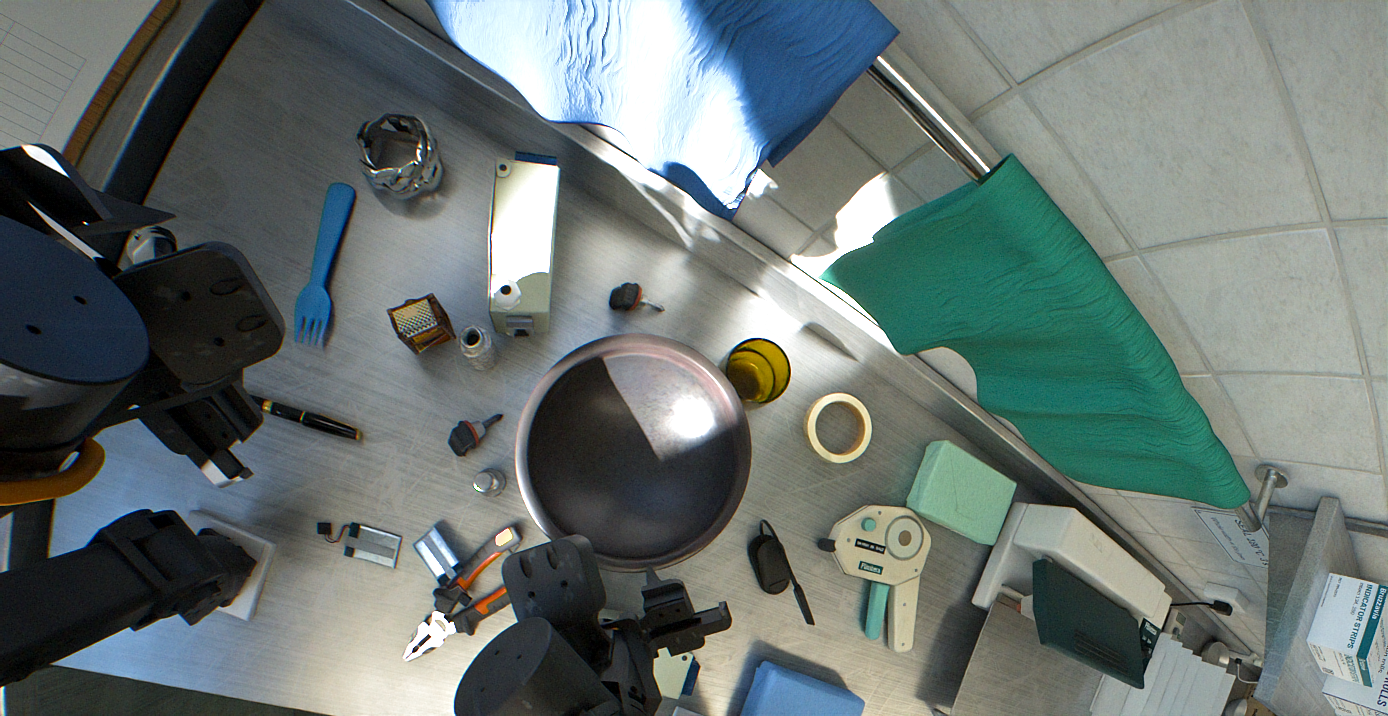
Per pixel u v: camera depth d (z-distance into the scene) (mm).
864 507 696
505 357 301
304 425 169
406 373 231
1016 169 210
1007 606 927
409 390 239
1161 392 379
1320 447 502
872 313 368
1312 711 768
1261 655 1802
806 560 669
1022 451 785
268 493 162
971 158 198
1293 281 303
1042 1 144
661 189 296
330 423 187
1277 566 672
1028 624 968
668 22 99
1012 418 521
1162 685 1297
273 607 188
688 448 478
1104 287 290
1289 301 324
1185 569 1171
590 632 229
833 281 329
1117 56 171
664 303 403
